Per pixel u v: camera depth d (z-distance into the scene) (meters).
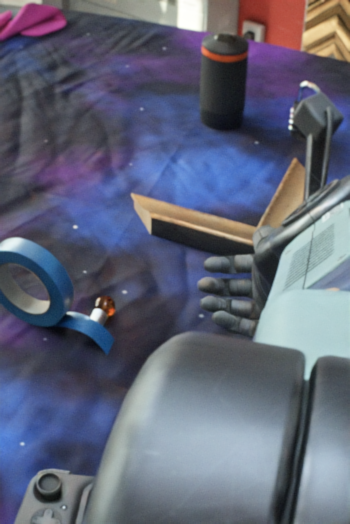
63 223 1.003
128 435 0.119
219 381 0.126
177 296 0.921
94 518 0.113
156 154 1.100
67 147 1.111
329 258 0.326
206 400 0.123
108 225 1.001
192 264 0.955
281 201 1.005
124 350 0.868
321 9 2.437
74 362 0.857
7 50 1.307
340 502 0.110
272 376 0.129
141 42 1.321
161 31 1.349
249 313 0.724
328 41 2.498
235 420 0.120
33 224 1.002
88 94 1.206
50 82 1.232
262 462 0.114
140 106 1.182
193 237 0.963
